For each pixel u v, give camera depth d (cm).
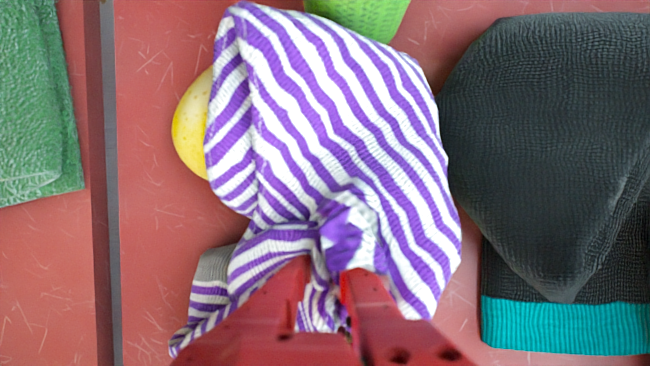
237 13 13.0
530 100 16.2
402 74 15.5
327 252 12.7
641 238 18.5
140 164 20.3
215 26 20.3
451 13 19.9
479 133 16.5
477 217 17.1
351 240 12.5
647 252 17.8
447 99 17.4
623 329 18.4
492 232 16.7
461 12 19.9
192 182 20.2
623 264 18.6
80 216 20.4
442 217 13.8
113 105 21.9
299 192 15.2
